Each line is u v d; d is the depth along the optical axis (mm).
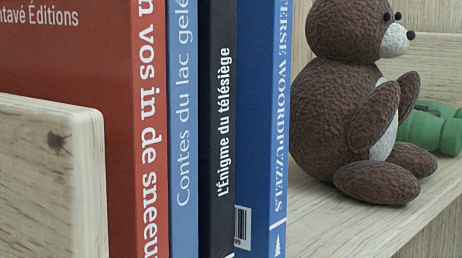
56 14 264
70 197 195
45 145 198
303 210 475
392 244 431
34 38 277
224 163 303
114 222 263
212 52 282
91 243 202
